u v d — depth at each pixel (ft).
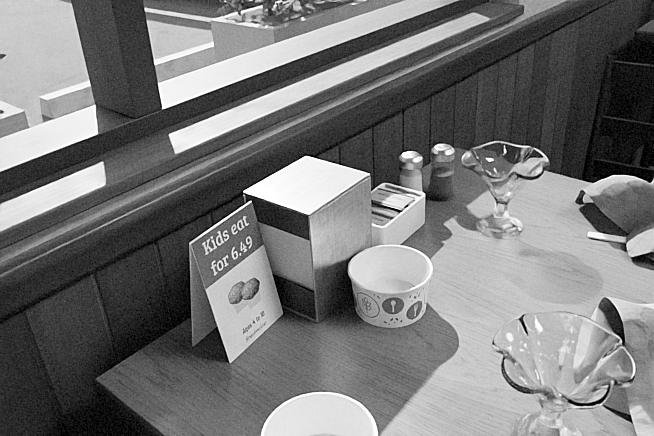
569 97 5.774
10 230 2.117
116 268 2.534
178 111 2.846
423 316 2.528
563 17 5.085
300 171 2.584
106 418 2.715
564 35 5.279
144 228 2.545
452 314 2.529
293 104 2.991
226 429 2.084
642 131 4.249
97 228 2.360
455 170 3.620
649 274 2.678
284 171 2.592
